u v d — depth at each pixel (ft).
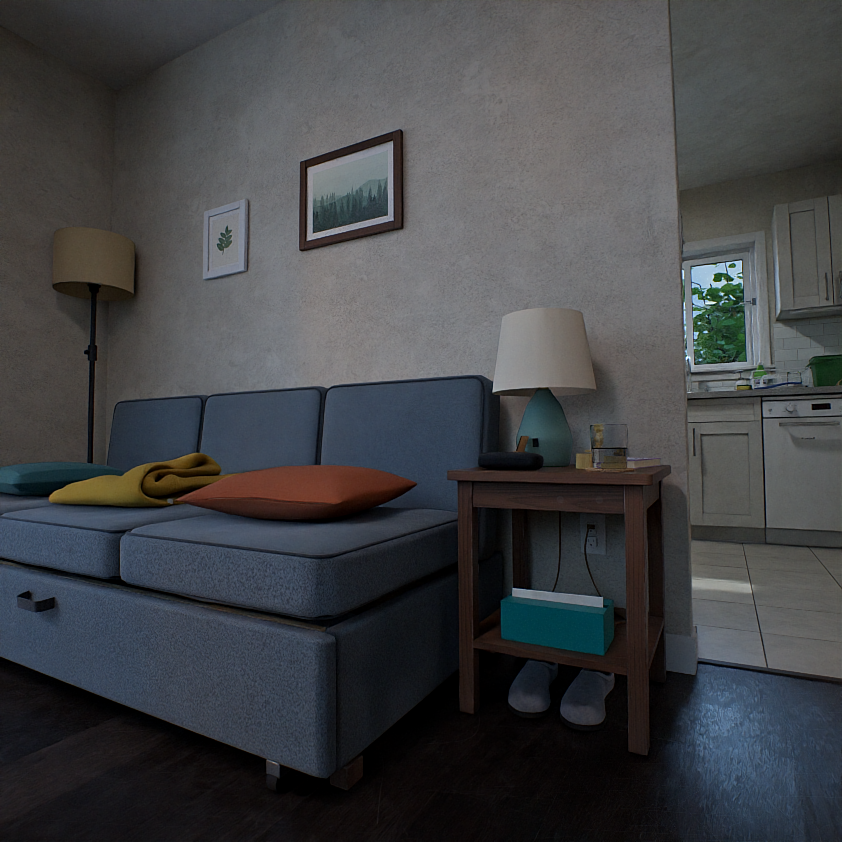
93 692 3.953
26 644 4.402
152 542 3.672
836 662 4.838
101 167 8.918
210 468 5.314
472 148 5.897
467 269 5.872
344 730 3.137
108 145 9.029
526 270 5.555
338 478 3.853
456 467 5.036
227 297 7.628
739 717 3.912
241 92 7.667
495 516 5.161
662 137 4.973
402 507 5.246
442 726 3.864
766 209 12.202
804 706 4.047
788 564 8.744
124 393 8.684
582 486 3.700
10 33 7.729
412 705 3.817
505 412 5.606
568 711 3.827
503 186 5.708
